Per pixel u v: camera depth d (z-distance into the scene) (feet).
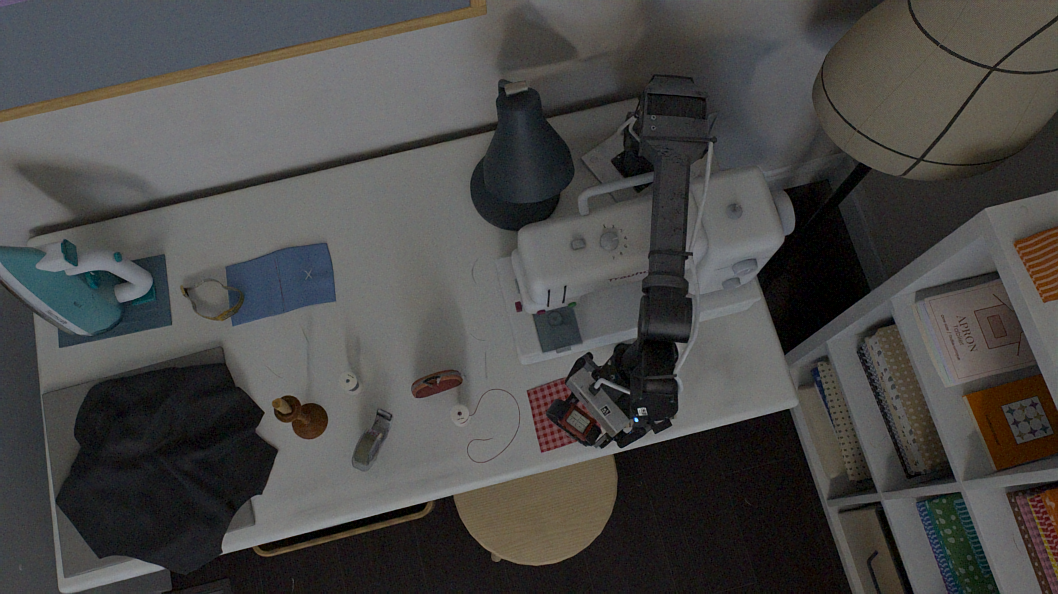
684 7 4.461
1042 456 4.587
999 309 4.741
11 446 4.948
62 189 4.637
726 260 3.887
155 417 4.466
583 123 5.068
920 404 5.345
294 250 4.841
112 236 4.889
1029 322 3.696
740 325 4.714
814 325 7.205
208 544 4.374
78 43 3.474
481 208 4.858
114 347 4.706
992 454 4.592
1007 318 4.725
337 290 4.788
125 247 4.870
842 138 4.431
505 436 4.552
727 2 4.518
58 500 4.412
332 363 4.671
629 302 4.466
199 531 4.362
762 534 6.732
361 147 5.022
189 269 4.830
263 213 4.922
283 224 4.902
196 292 4.791
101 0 3.277
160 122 4.266
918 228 6.387
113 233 4.894
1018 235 3.774
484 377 4.643
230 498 4.394
